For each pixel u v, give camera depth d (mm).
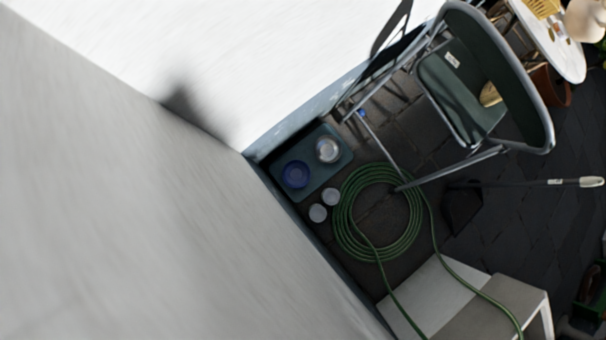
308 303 248
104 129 117
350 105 1161
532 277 1100
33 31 70
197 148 304
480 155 662
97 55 142
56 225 53
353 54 620
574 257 1099
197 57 248
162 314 74
